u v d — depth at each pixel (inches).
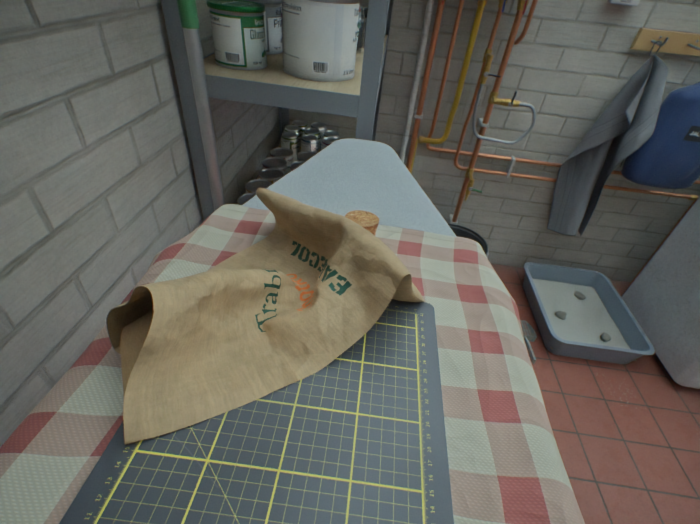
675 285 58.71
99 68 22.48
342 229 14.28
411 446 11.18
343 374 12.86
